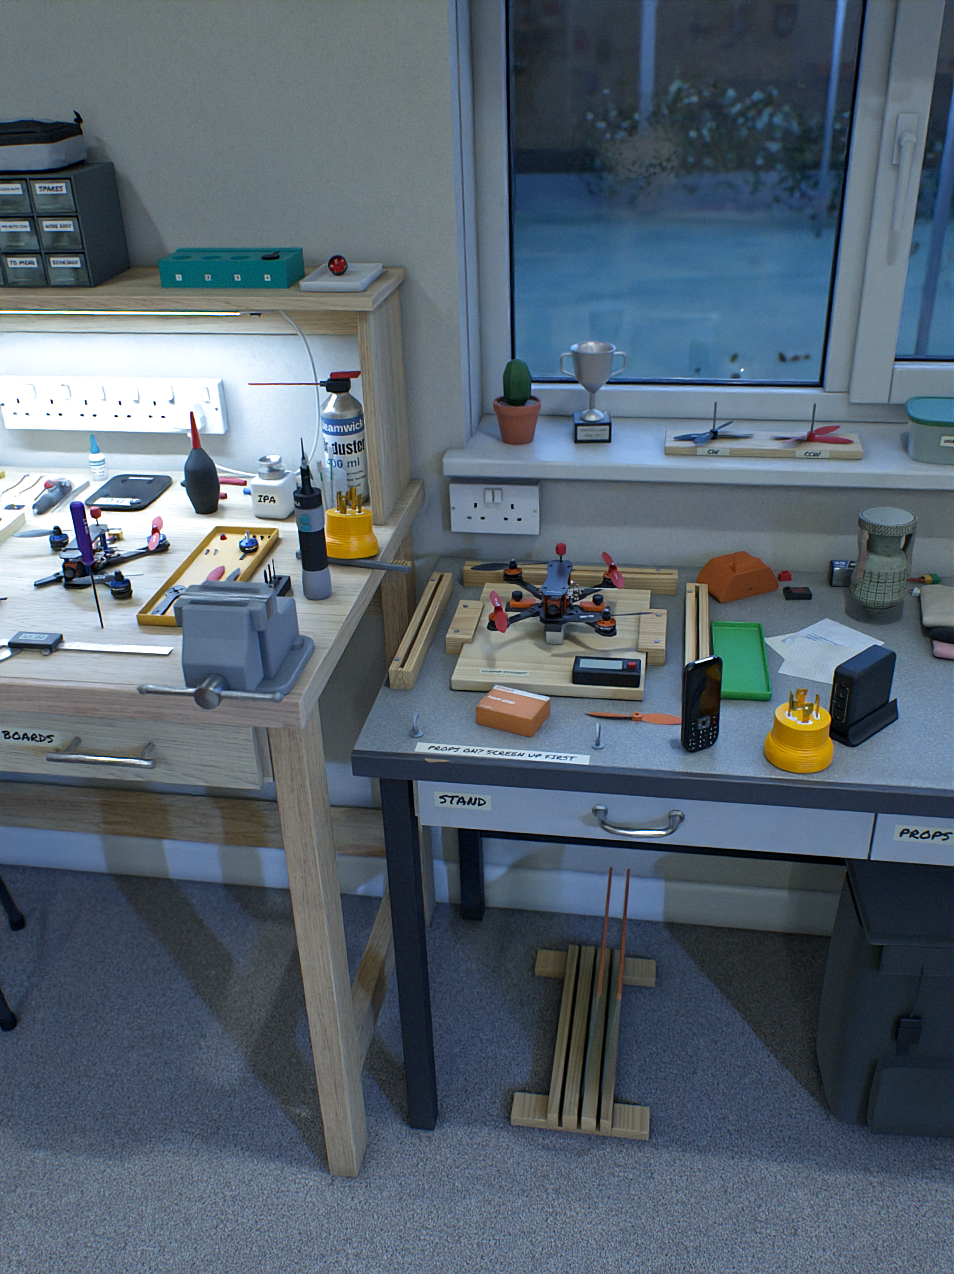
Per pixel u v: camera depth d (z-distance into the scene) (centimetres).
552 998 211.2
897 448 182.7
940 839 142.5
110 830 233.7
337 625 147.9
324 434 178.4
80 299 165.0
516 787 145.5
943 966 165.0
